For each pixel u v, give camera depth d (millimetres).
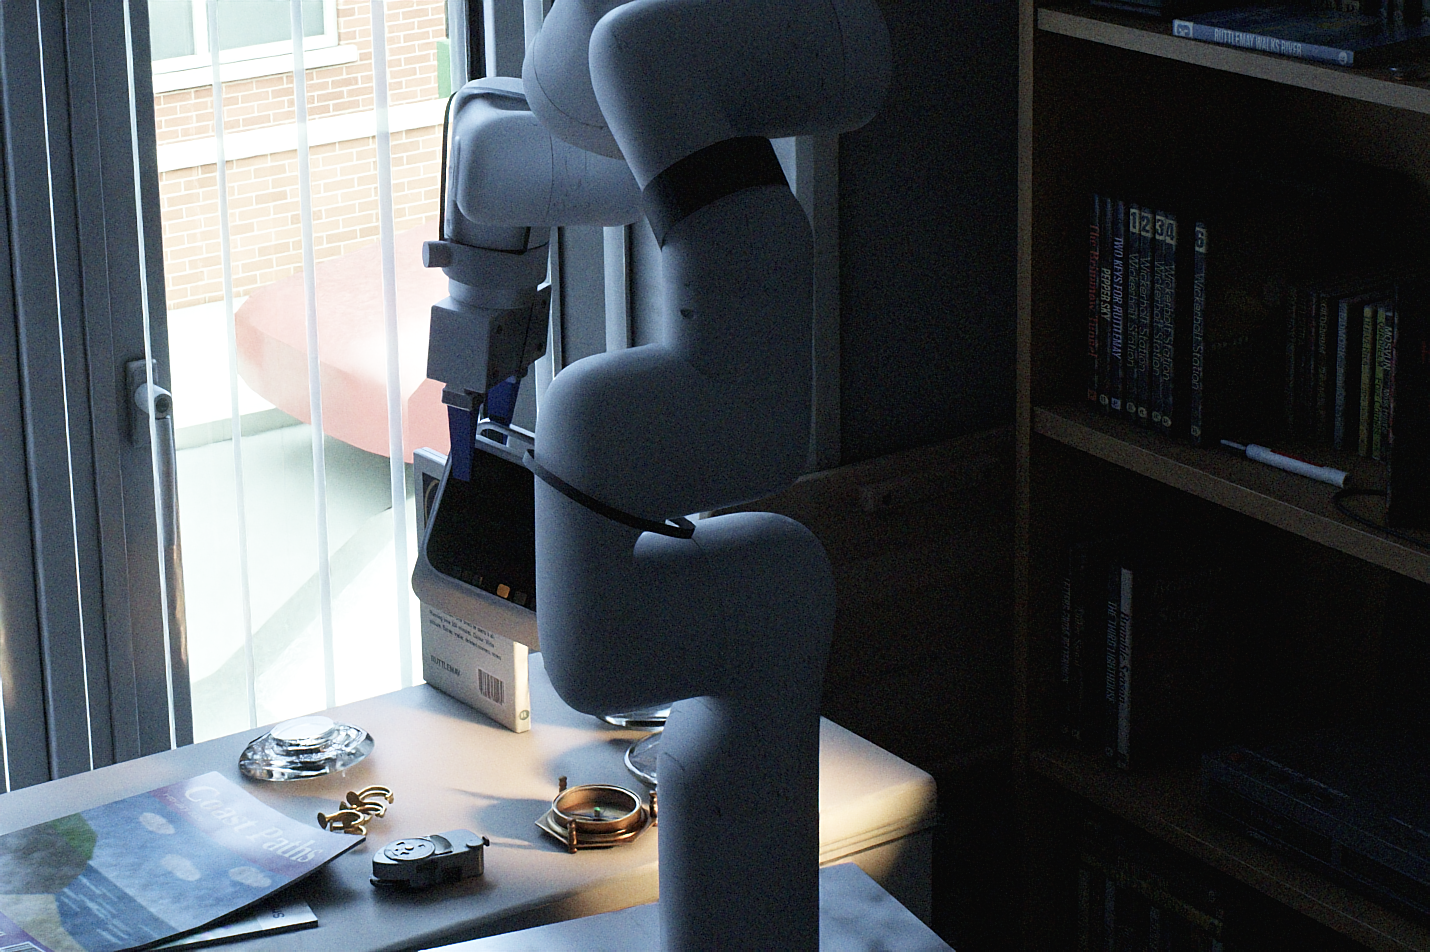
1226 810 2582
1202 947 2656
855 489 2745
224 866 2160
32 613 2705
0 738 2713
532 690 2451
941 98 2747
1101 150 2679
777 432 1695
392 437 2718
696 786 1755
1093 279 2649
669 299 1703
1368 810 2478
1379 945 2405
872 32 1712
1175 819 2618
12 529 2680
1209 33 2432
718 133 1657
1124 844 2728
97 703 2740
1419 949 2371
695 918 1776
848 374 2756
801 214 1685
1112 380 2646
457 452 2188
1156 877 2694
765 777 1743
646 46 1676
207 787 2288
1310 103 2712
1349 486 2450
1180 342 2574
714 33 1692
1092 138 2671
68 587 2704
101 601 2722
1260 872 2516
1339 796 2507
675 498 1683
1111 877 2754
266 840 2192
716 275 1672
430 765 2323
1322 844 2485
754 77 1695
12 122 2594
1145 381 2611
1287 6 2491
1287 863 2526
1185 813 2628
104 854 2187
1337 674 2789
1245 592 2873
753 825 1750
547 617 1727
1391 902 2426
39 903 2118
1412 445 2342
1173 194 2610
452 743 2360
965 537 2820
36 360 2647
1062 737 2782
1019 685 2767
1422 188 2611
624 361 1689
